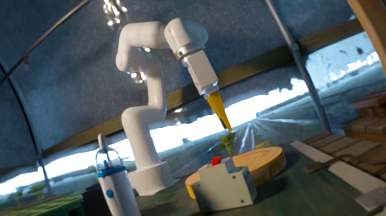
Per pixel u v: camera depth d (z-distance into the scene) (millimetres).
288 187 259
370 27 162
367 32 171
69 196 506
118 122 966
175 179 689
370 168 228
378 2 156
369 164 241
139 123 624
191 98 862
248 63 801
